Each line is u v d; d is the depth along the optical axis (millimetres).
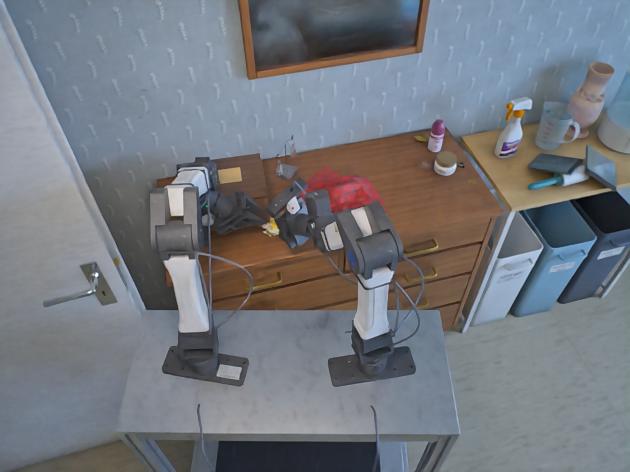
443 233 1602
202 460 1806
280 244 1508
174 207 1029
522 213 2075
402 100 1732
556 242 2217
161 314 1334
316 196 1226
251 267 1471
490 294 2095
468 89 1766
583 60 1796
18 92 893
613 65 1848
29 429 1738
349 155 1754
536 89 1843
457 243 1662
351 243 941
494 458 1928
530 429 1995
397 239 949
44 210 1093
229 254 1488
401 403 1167
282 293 1625
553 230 2223
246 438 1160
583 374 2135
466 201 1602
